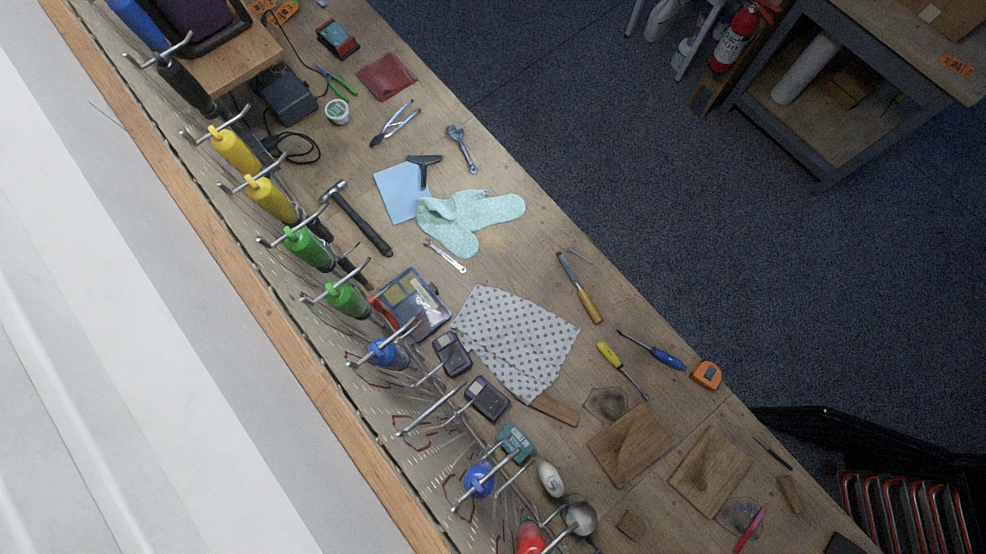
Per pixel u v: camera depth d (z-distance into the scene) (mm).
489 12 2912
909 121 1932
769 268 2438
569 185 2574
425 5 2927
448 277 1489
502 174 1593
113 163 340
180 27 949
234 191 499
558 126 2680
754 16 1989
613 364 1395
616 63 2803
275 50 1010
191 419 241
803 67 2252
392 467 346
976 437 2202
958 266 2441
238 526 227
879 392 2260
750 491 1312
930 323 2356
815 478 2151
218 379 252
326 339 425
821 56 2158
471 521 429
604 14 2916
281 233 644
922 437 2202
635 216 2522
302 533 226
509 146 2643
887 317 2365
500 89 2751
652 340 1432
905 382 2274
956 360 2304
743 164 2611
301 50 1738
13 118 292
